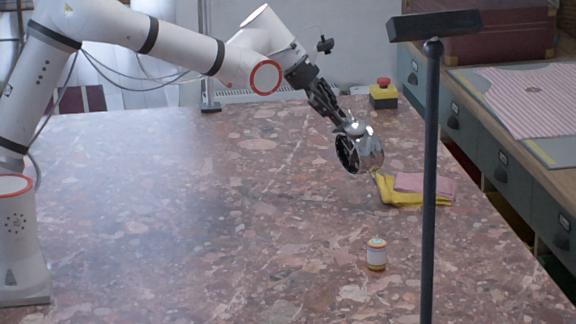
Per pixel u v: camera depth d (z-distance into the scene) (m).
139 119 3.424
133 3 8.272
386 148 3.185
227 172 3.047
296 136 3.278
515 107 3.482
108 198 2.905
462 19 1.573
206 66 2.509
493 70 3.809
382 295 2.430
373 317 2.347
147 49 2.427
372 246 2.512
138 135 3.304
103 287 2.480
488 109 3.481
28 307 2.406
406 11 4.277
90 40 2.398
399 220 2.763
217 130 3.331
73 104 6.303
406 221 2.757
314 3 4.430
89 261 2.592
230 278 2.509
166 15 7.966
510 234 2.685
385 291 2.445
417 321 2.330
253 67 2.560
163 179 3.011
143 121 3.408
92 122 3.407
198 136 3.290
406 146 3.196
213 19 4.383
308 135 3.284
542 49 3.921
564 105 3.491
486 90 3.642
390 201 2.838
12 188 2.375
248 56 2.564
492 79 3.720
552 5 3.880
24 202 2.368
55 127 3.373
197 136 3.290
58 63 2.477
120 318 2.359
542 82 3.690
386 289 2.453
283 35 2.691
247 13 4.398
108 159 3.142
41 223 2.777
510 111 3.450
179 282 2.495
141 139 3.275
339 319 2.342
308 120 3.395
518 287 2.453
